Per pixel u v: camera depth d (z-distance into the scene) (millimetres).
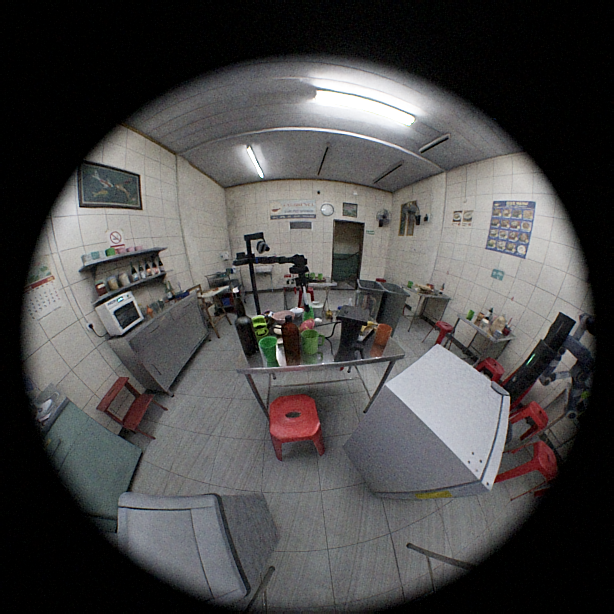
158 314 1019
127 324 793
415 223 2296
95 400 425
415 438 311
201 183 1506
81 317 364
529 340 613
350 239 4578
